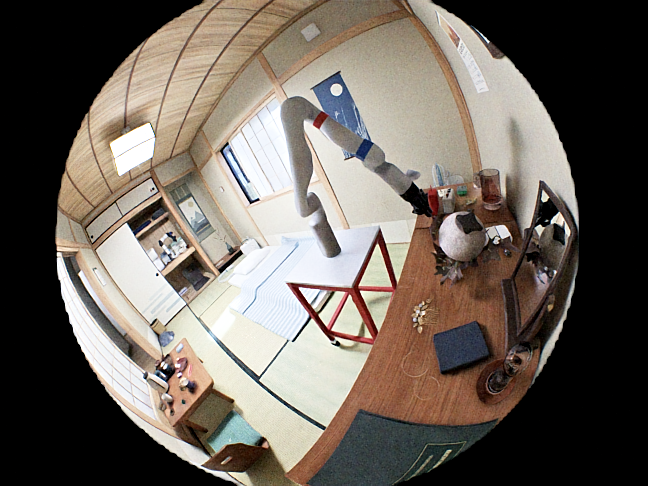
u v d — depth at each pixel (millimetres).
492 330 270
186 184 3529
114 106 644
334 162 1770
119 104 688
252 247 3401
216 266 3774
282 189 2404
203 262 3635
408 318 425
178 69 912
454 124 1010
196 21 453
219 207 3614
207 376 973
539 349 135
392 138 1347
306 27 966
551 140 106
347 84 1234
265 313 1797
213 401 1068
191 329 2183
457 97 866
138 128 1069
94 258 1601
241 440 671
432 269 516
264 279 2256
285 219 2717
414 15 535
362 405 288
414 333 382
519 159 330
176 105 1448
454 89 841
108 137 907
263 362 1334
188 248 3300
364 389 319
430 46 708
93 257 1572
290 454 594
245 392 1106
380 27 775
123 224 2170
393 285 1173
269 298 1970
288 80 1427
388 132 1333
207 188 3429
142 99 915
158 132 1693
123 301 1940
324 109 1473
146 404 626
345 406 299
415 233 705
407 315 434
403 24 672
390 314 463
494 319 286
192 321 2366
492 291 342
